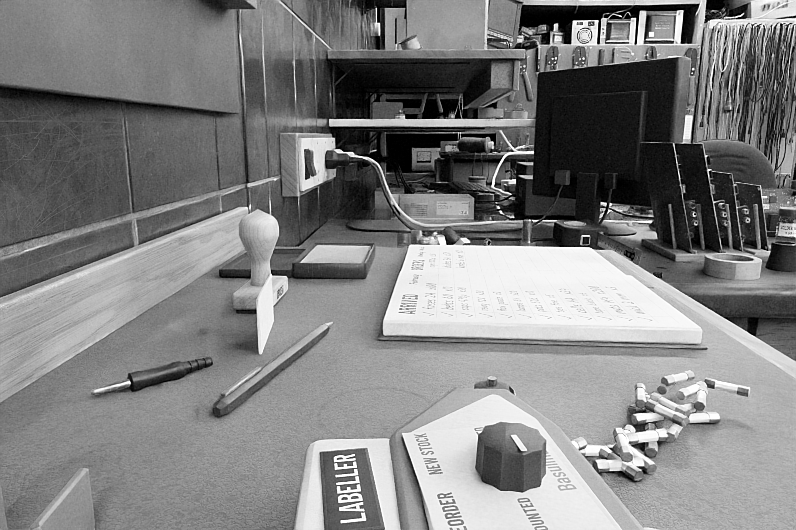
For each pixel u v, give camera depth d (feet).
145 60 1.473
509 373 1.112
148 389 1.038
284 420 0.926
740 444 0.858
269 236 1.496
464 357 1.192
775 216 3.784
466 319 1.298
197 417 0.935
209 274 1.901
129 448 0.842
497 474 0.543
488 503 0.525
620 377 1.095
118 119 1.446
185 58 1.718
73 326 1.181
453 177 8.018
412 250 2.134
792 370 1.130
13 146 1.077
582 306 1.400
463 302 1.431
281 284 1.580
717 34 8.533
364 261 1.932
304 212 3.649
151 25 1.503
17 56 1.010
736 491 0.744
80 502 0.624
